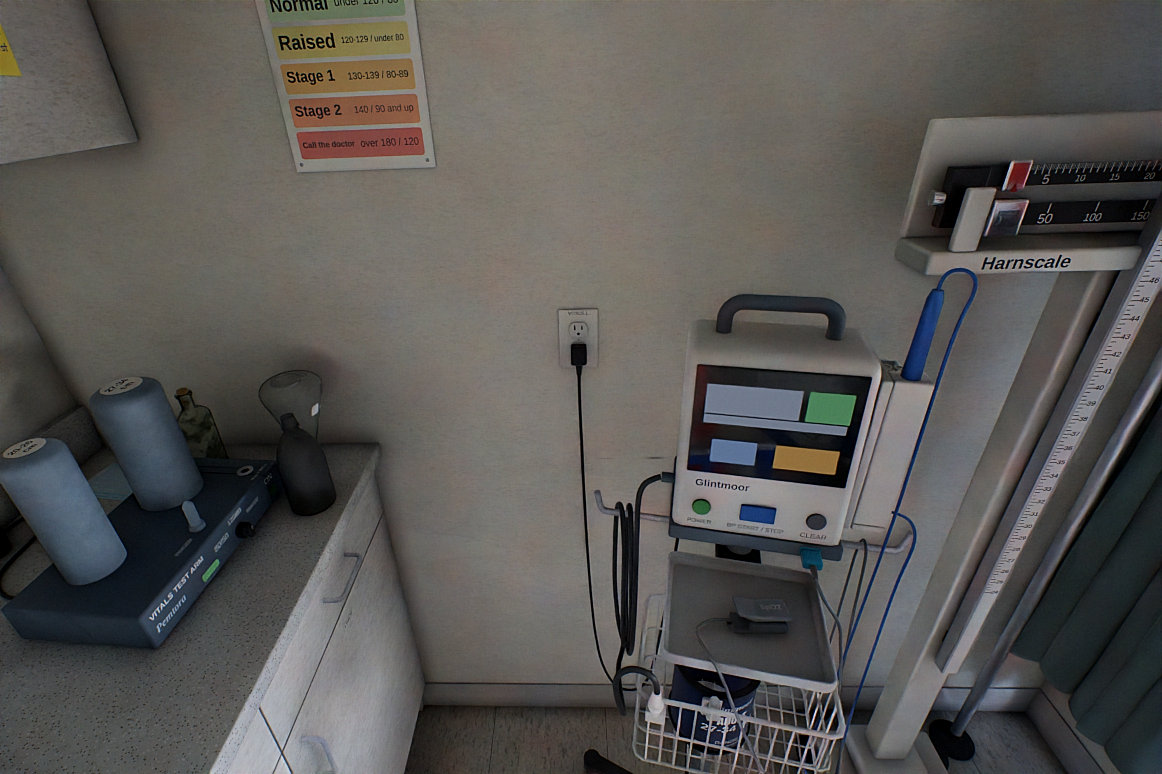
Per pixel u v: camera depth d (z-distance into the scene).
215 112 0.842
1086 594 1.140
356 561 1.065
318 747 0.898
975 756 1.402
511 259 0.937
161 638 0.735
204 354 1.047
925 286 0.935
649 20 0.766
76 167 0.888
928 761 1.318
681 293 0.956
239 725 0.651
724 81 0.798
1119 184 0.709
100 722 0.653
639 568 1.284
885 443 0.612
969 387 1.026
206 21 0.784
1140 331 0.961
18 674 0.711
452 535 1.254
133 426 0.806
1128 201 0.684
